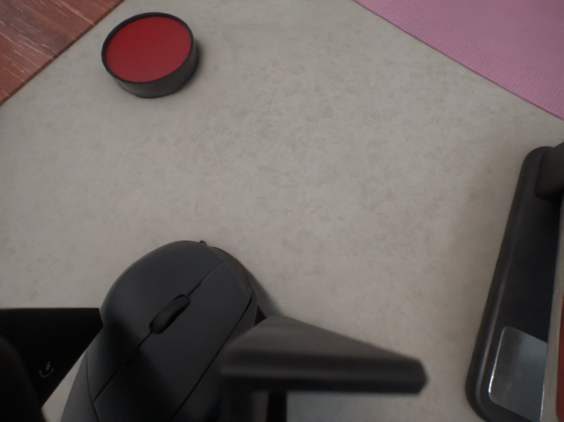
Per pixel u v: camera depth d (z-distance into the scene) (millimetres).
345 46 206
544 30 205
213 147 183
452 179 172
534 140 179
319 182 174
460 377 140
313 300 153
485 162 175
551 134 180
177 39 197
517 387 131
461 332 146
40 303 156
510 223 158
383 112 188
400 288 154
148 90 188
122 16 220
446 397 138
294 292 154
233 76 200
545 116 184
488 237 161
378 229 164
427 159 177
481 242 160
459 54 200
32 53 208
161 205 172
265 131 186
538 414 127
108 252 164
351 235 163
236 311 115
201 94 196
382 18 213
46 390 95
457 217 165
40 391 92
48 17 218
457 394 138
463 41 203
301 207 169
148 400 98
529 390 130
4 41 212
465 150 178
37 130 190
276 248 162
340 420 136
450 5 214
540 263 148
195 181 176
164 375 102
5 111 195
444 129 183
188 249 146
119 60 192
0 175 180
